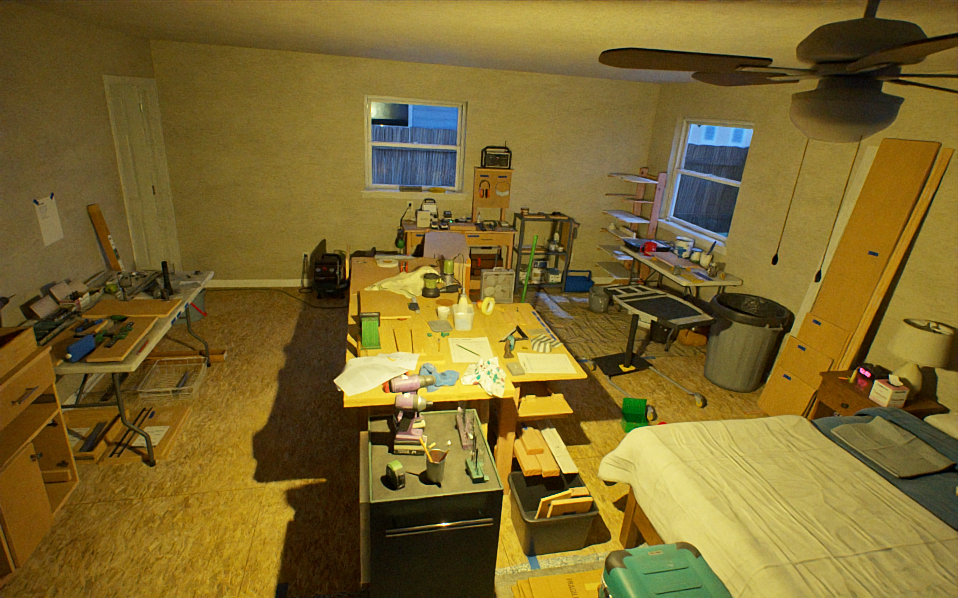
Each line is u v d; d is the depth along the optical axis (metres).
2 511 2.058
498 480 1.821
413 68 5.253
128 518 2.562
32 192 3.010
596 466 3.179
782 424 2.523
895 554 1.804
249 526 2.565
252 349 4.312
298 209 5.502
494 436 3.381
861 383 3.170
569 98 5.698
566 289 6.171
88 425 3.208
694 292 5.309
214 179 5.225
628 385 4.160
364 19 2.580
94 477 2.810
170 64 4.799
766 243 4.352
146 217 5.099
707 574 1.649
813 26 1.959
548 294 6.076
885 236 3.259
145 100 4.777
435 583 1.864
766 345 3.996
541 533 2.447
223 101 4.997
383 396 2.201
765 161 4.352
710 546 1.863
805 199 3.963
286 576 2.314
